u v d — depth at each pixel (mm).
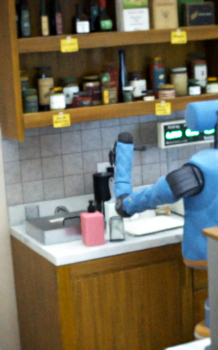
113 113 3658
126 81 3804
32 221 3589
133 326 3465
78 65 3807
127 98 3739
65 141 3842
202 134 3930
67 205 3881
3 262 3810
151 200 3085
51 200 3845
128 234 3510
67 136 3843
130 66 3922
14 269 3807
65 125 3566
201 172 3017
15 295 3854
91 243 3366
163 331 3534
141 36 3659
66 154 3854
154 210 3807
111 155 3571
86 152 3897
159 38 3698
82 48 3803
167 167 3901
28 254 3579
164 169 4091
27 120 3491
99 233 3369
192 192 2981
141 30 3655
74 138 3859
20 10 3462
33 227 3528
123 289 3417
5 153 3725
